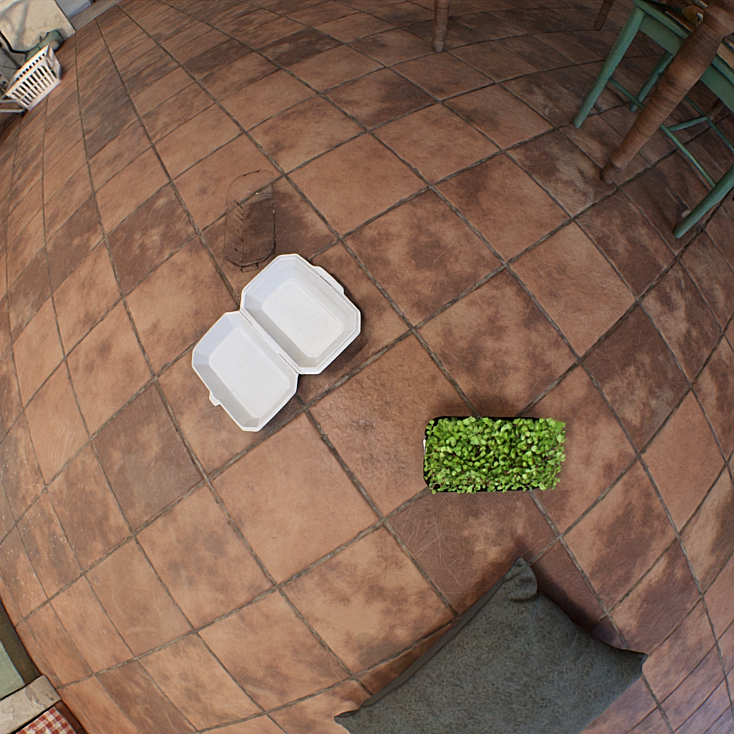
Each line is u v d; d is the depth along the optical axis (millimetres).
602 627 504
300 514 581
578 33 852
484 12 874
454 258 652
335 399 614
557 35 838
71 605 547
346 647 531
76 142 835
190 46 903
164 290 672
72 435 624
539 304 633
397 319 634
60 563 568
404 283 647
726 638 444
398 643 529
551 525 559
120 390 636
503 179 686
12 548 573
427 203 678
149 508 590
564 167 691
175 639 539
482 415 598
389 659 526
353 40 827
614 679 370
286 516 581
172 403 625
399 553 562
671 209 666
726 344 594
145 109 821
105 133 819
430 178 690
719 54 237
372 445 597
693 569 507
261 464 599
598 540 543
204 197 712
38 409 641
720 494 531
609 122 728
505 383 606
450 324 629
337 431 604
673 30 272
